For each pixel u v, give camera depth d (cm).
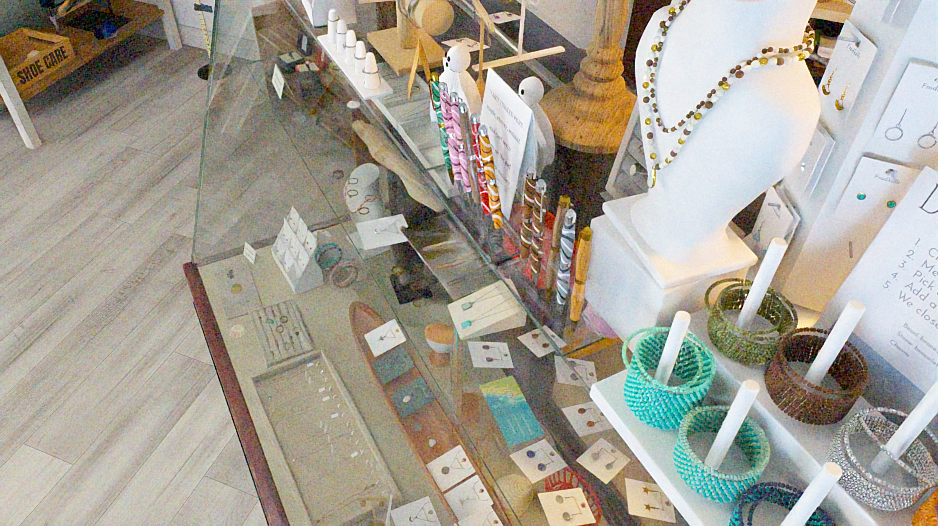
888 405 58.7
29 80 301.9
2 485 195.7
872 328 58.9
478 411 169.4
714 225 60.3
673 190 59.6
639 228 65.9
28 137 303.1
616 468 96.3
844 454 54.9
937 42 52.0
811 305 71.3
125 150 308.5
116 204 282.4
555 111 96.0
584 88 93.1
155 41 379.4
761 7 47.4
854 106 58.8
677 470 58.1
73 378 221.9
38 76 305.5
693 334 63.4
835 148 61.7
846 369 58.3
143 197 285.9
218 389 220.2
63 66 315.5
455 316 115.5
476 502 153.0
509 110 78.3
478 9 94.9
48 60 308.0
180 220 276.4
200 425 210.8
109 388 219.5
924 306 55.0
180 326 238.0
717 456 57.3
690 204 58.6
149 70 357.6
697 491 56.9
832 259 67.0
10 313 240.4
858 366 56.2
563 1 287.4
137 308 243.3
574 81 94.6
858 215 62.1
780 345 57.0
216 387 220.7
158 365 226.2
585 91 93.0
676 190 59.2
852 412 57.7
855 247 65.2
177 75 354.7
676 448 58.4
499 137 81.5
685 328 56.5
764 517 55.8
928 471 52.0
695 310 66.5
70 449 204.1
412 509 154.4
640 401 60.4
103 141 312.9
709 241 62.5
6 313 240.3
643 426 61.6
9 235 268.1
